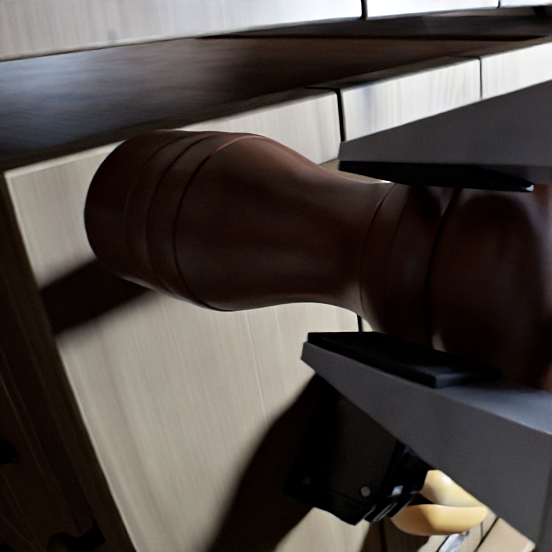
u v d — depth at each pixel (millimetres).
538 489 74
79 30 168
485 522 650
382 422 94
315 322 345
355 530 417
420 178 108
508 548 634
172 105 413
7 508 479
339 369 104
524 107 87
